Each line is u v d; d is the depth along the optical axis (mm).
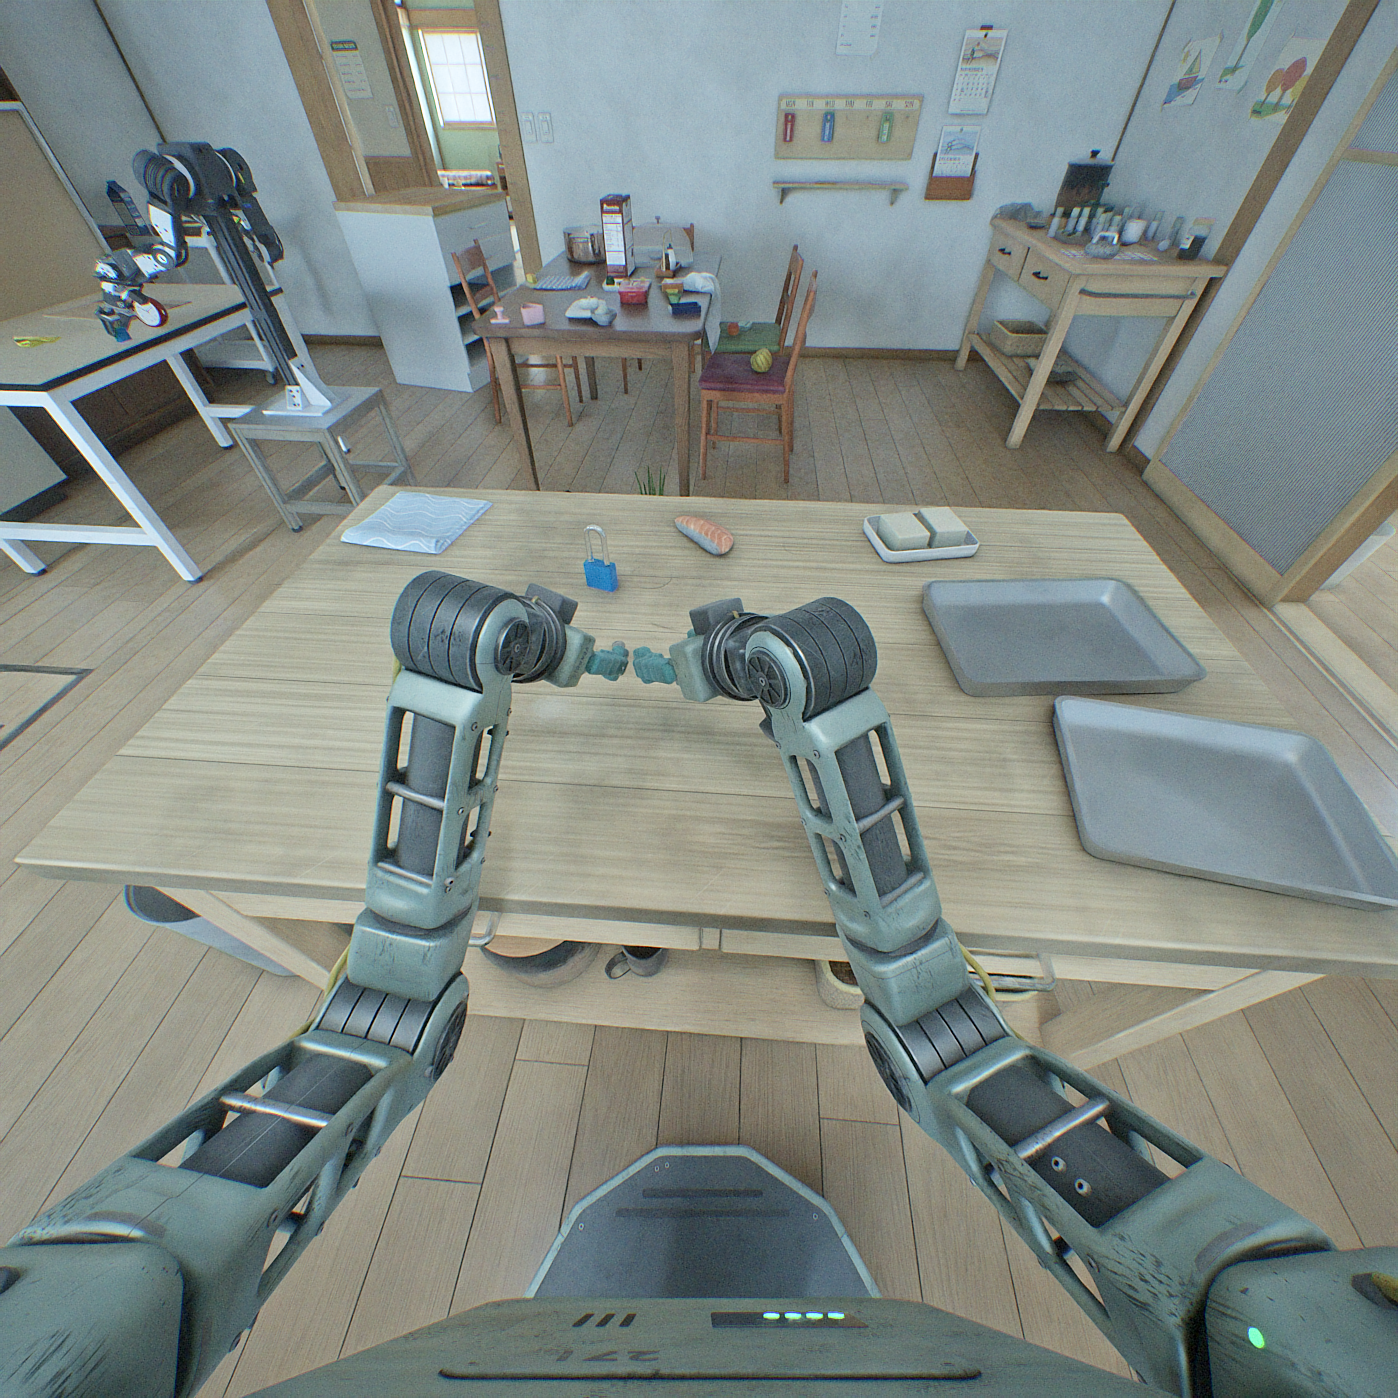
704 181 3585
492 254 3574
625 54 3217
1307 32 2207
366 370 4036
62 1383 163
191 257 3853
